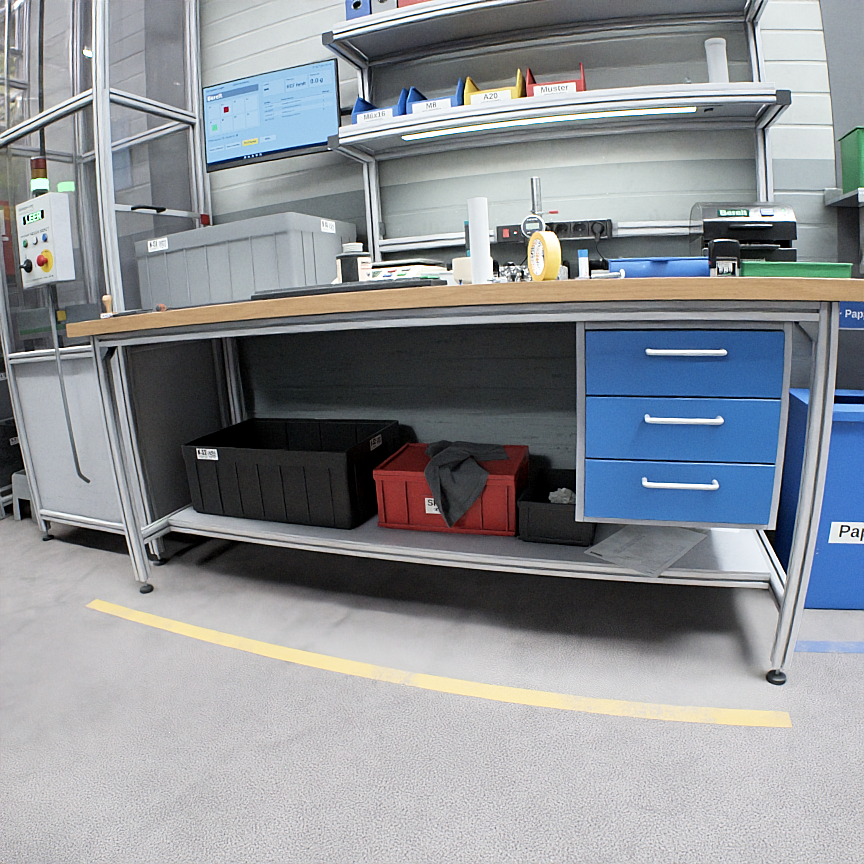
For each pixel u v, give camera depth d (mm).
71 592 1715
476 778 961
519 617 1500
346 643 1428
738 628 1327
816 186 1402
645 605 1493
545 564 1390
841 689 1035
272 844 825
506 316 1118
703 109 1274
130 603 1650
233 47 1899
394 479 1585
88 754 1010
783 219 1133
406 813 890
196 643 1438
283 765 1011
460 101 1474
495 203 1745
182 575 1838
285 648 1412
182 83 2005
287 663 1348
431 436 2015
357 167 1864
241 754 1039
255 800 921
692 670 1196
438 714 1146
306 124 1716
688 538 1421
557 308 1081
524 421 1887
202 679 1283
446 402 1965
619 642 1341
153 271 1678
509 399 1887
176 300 1672
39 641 1421
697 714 1053
